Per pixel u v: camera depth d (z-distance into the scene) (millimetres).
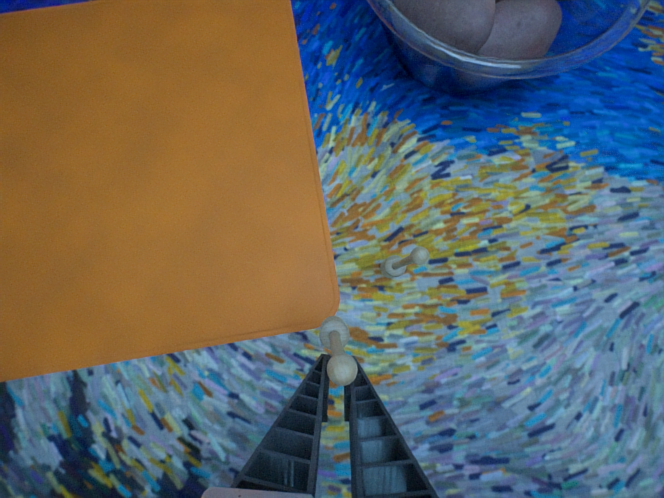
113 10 346
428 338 289
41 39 340
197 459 273
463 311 293
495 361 286
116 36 340
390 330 290
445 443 274
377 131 323
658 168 317
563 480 270
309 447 92
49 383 283
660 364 285
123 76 332
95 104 327
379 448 93
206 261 300
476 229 306
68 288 295
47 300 294
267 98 328
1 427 277
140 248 302
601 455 273
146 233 304
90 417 278
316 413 112
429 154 319
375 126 324
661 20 345
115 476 270
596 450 273
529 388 282
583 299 295
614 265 300
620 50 339
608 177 315
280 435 95
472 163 318
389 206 310
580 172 316
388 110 327
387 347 288
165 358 287
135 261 300
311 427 102
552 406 279
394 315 293
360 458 85
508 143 321
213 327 289
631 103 328
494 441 275
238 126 323
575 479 270
